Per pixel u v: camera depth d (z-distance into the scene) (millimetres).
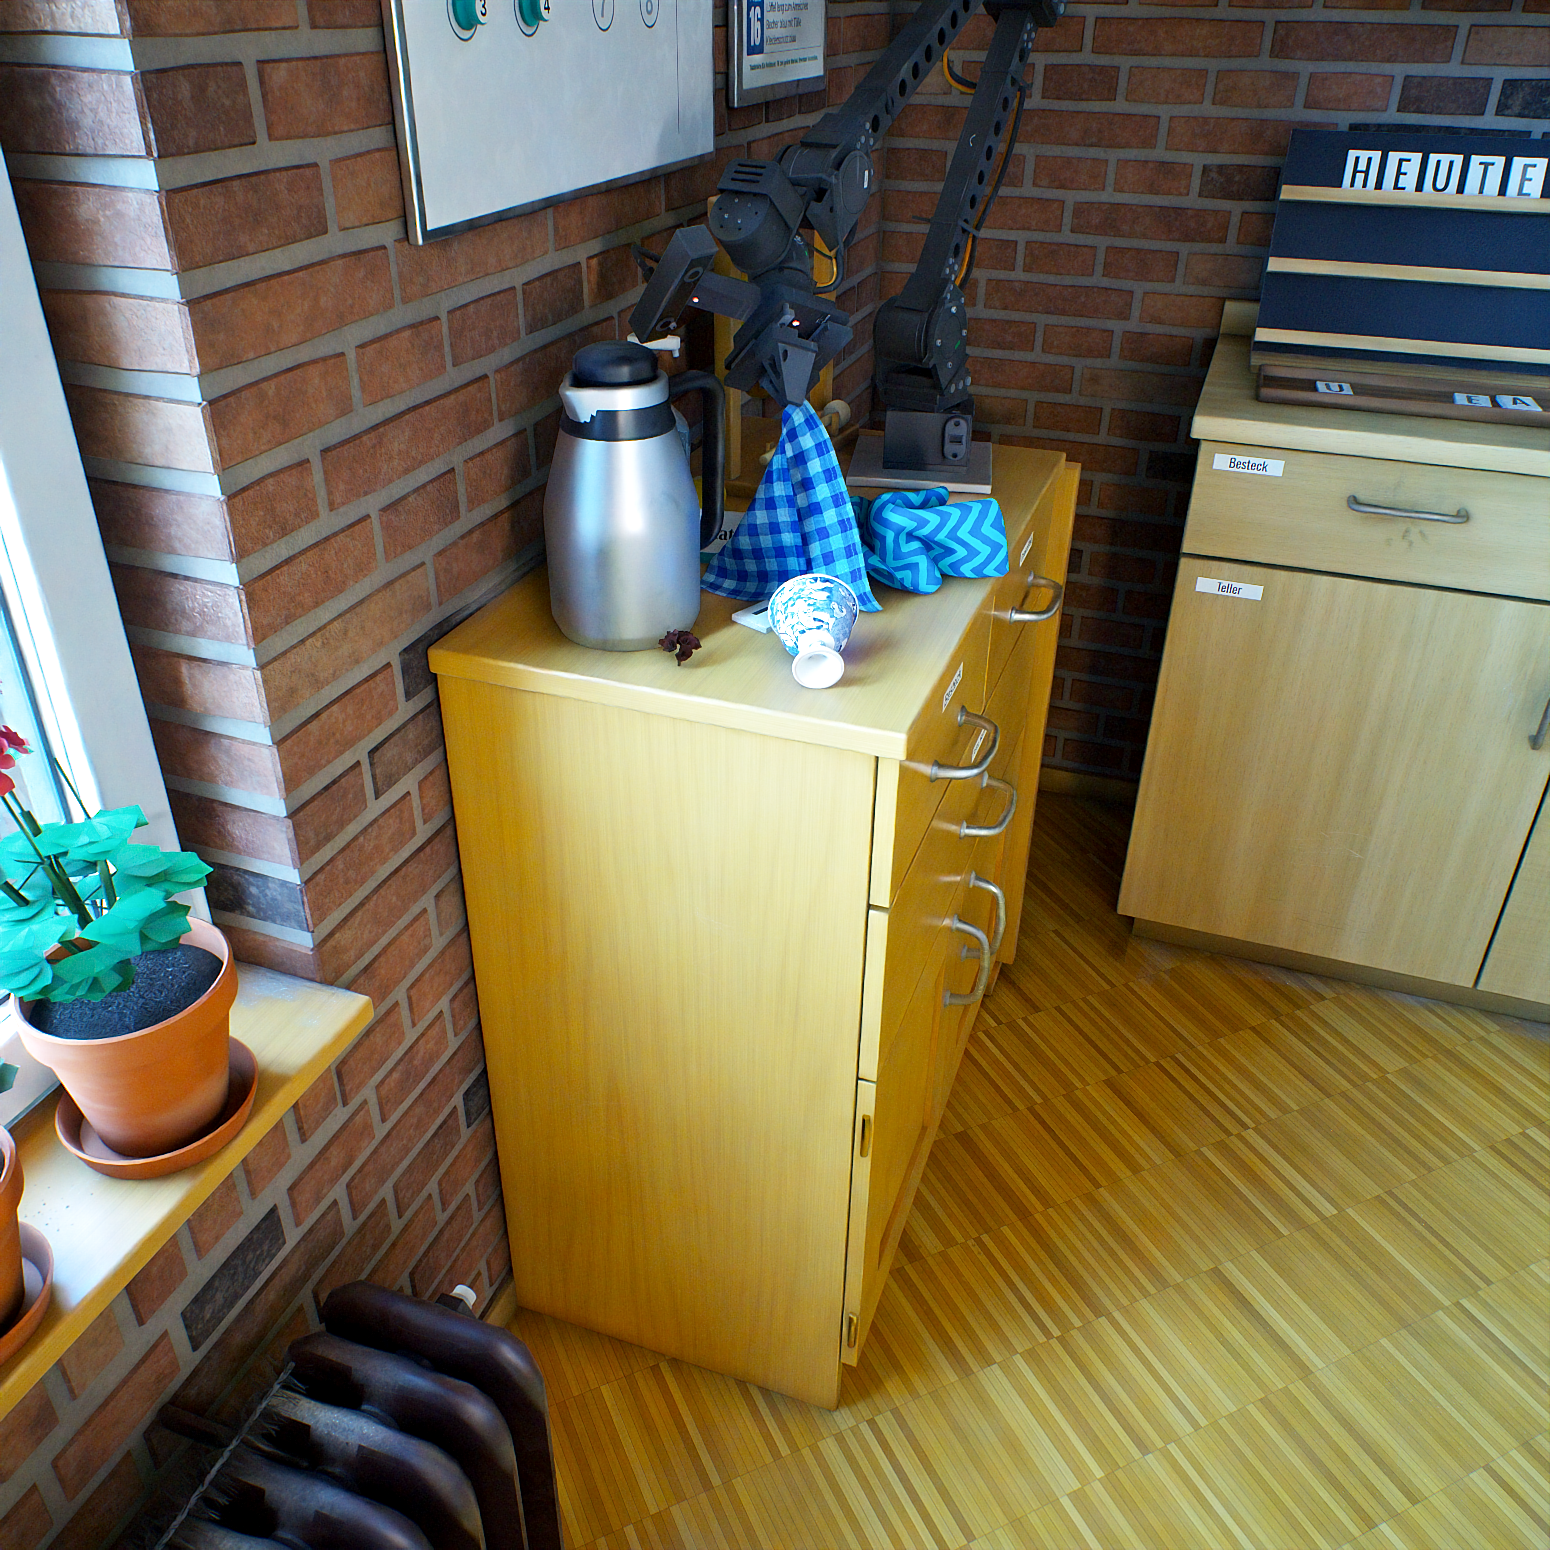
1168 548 2297
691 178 1477
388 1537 894
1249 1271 1639
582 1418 1463
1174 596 1841
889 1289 1610
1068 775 2565
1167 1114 1863
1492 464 1610
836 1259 1348
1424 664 1770
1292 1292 1613
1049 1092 1897
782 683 1090
